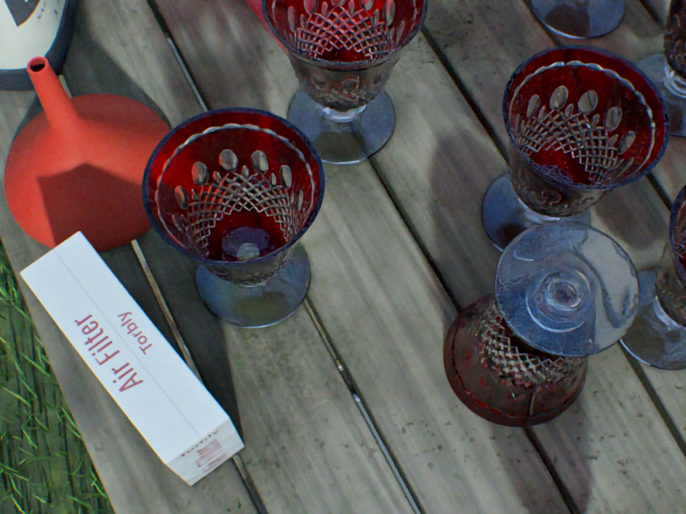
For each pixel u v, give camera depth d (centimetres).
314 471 56.7
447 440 57.5
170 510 55.7
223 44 67.4
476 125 65.2
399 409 58.1
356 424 57.8
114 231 60.6
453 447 57.3
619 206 63.2
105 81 66.2
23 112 65.3
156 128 62.8
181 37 67.6
